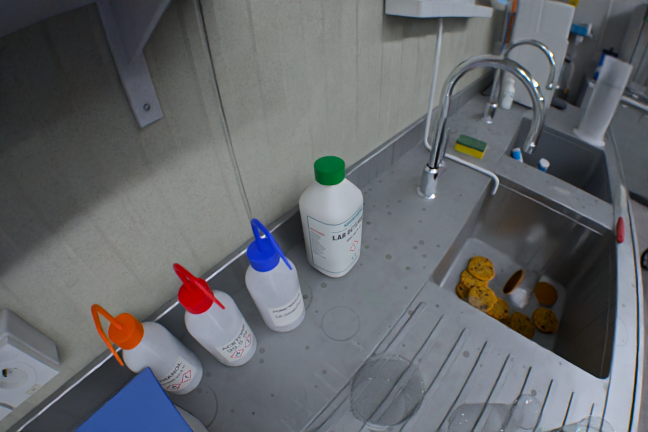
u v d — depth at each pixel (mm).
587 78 1871
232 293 491
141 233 323
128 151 269
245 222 469
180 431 216
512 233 798
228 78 327
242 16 295
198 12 253
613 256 502
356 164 647
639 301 387
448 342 409
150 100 254
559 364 347
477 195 671
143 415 223
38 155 190
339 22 417
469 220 678
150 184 308
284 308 388
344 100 525
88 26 178
